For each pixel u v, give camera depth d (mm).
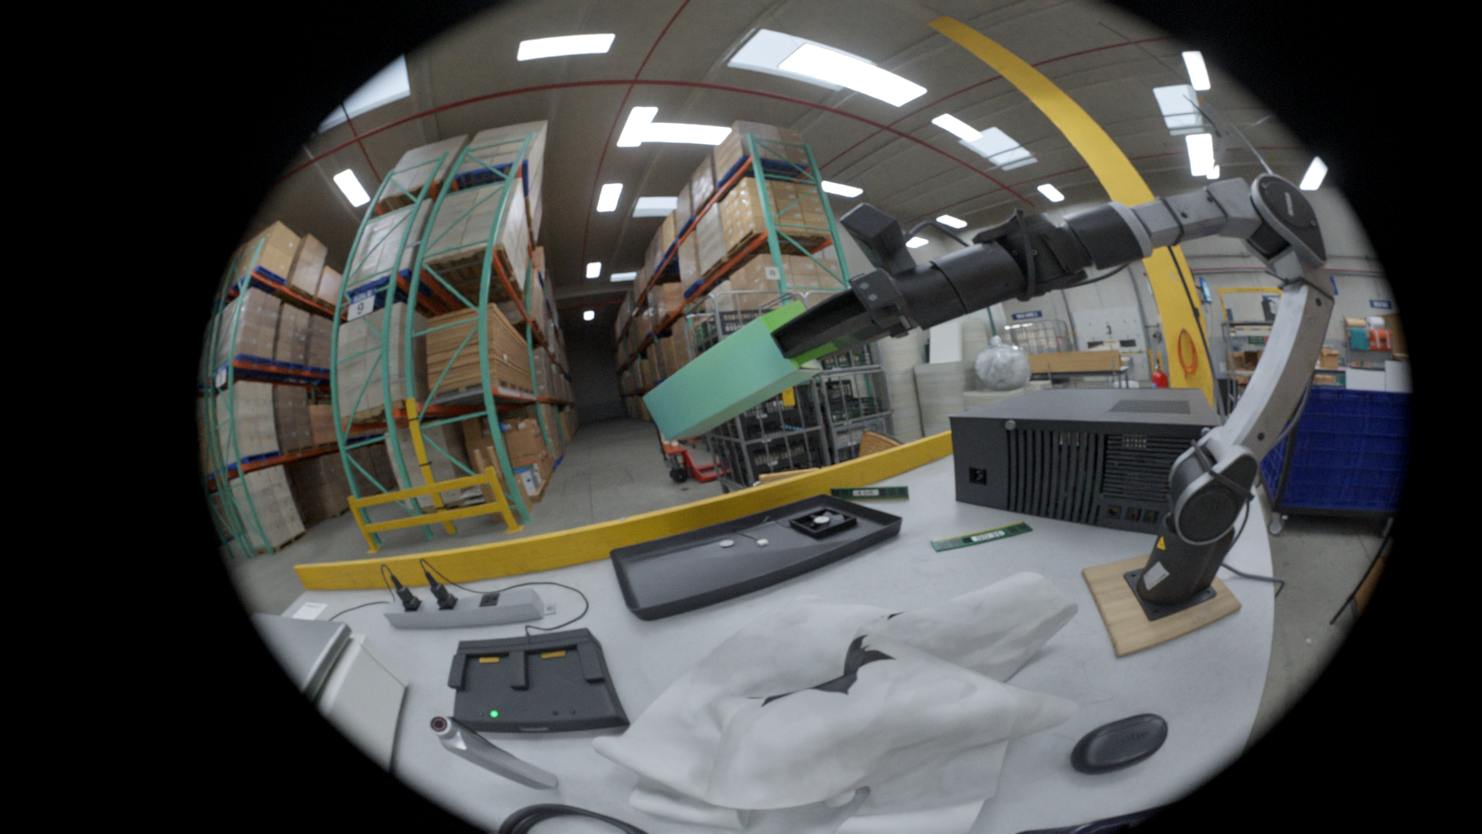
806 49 893
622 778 62
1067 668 141
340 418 1377
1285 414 71
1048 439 398
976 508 506
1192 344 1296
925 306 235
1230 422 132
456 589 291
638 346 12915
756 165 3766
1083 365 3176
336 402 1305
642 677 200
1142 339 7019
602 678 165
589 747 89
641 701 165
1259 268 2328
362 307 1374
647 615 293
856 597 329
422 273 1924
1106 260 168
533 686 133
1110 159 1093
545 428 5852
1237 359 1912
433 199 1816
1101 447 335
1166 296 1389
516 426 4184
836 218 9231
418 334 1998
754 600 344
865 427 3101
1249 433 102
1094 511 348
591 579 391
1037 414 431
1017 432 483
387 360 1787
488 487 2670
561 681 151
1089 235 160
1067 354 3310
